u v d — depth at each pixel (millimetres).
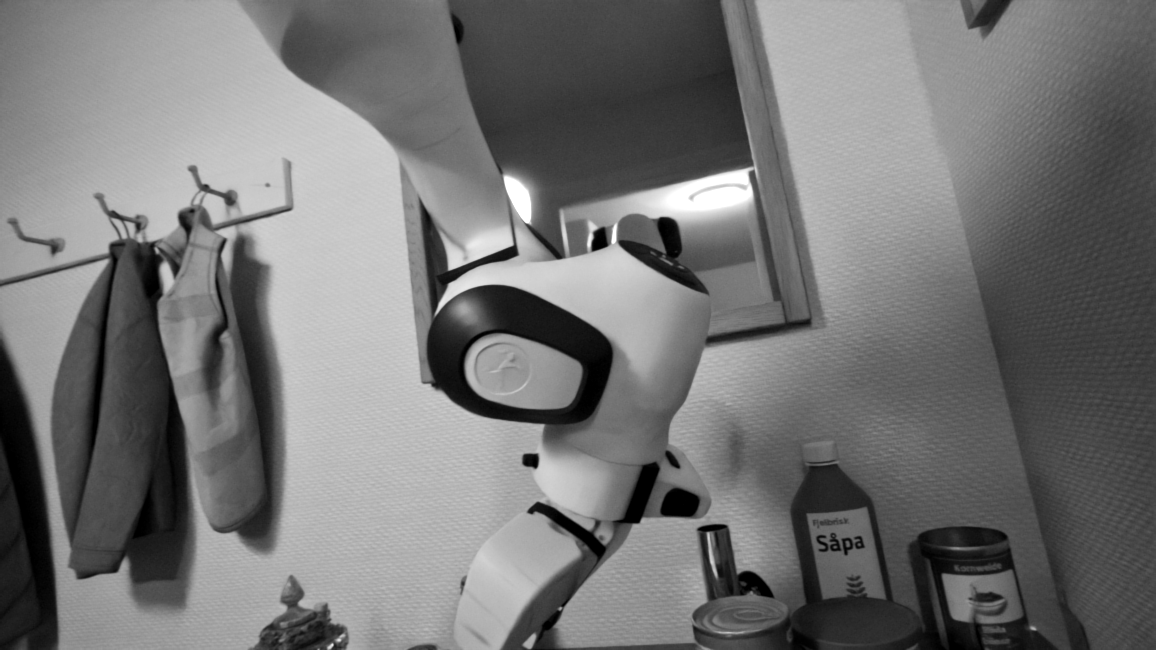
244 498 822
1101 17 388
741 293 720
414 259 830
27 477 1010
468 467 801
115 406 849
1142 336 407
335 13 293
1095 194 428
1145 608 465
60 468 833
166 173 1004
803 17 748
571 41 817
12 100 1126
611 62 798
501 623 377
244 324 925
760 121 724
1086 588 551
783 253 700
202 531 903
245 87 978
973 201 634
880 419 675
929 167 690
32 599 922
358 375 861
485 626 382
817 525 588
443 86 381
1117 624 510
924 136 695
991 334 652
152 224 978
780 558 686
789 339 711
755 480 703
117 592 933
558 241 789
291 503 867
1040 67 466
